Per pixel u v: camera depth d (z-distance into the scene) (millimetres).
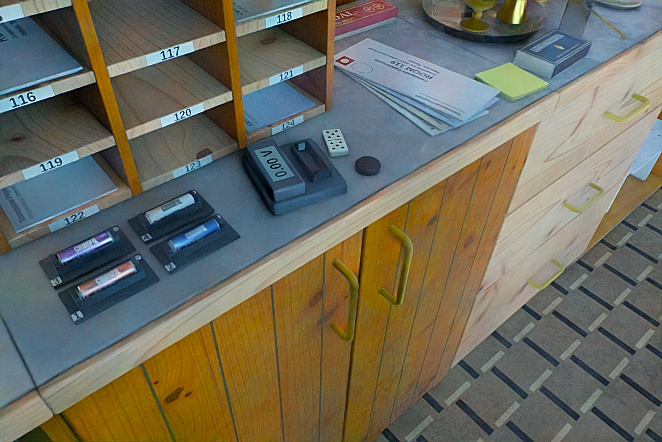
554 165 974
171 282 494
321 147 653
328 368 799
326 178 588
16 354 436
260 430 760
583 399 1388
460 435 1310
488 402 1375
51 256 491
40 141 509
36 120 534
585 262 1739
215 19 542
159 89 583
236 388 643
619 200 1940
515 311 1455
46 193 556
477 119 708
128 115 545
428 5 963
